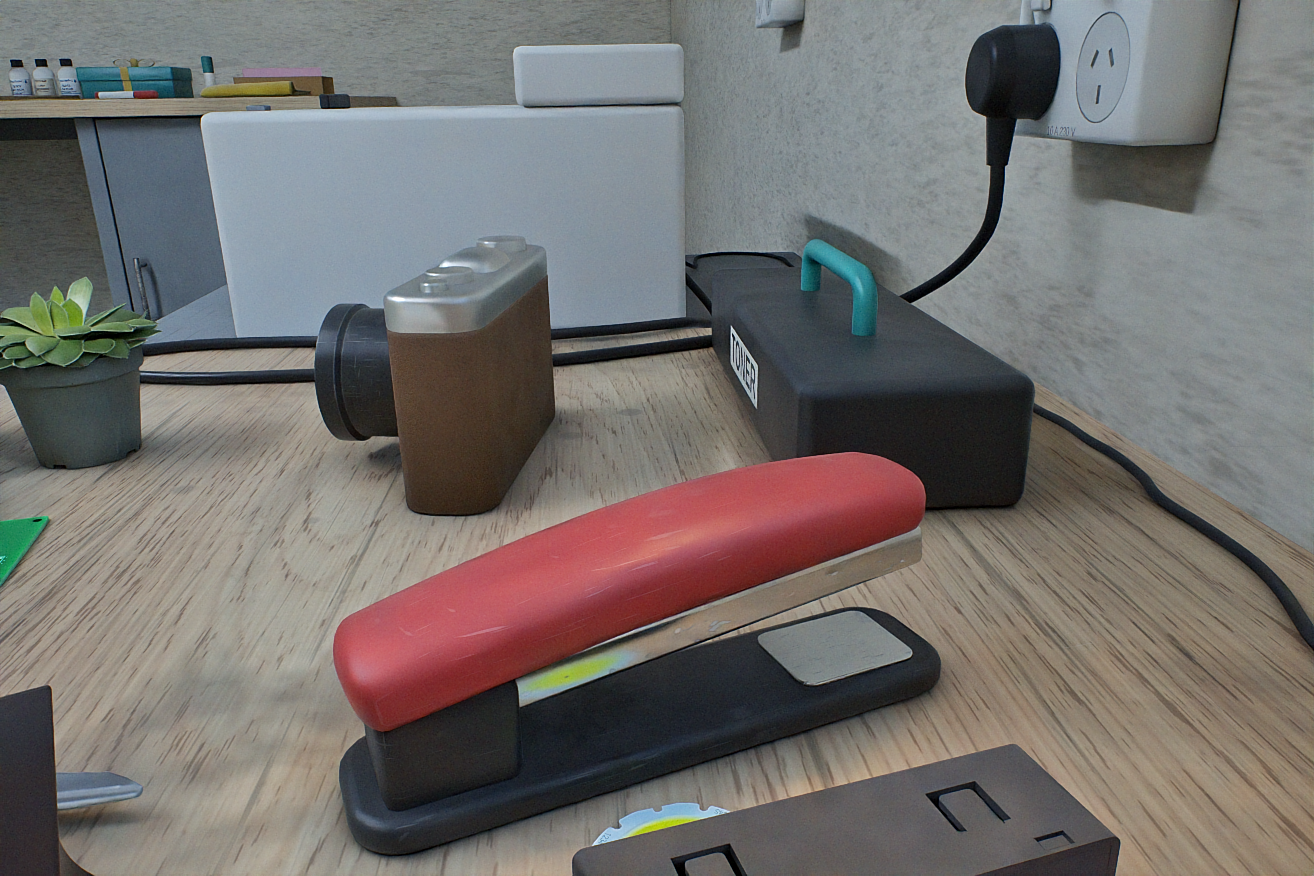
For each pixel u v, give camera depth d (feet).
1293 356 1.158
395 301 1.094
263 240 2.305
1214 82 1.254
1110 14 1.308
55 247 8.979
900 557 0.788
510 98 8.838
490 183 2.299
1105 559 1.036
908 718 0.779
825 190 3.370
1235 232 1.252
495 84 8.789
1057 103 1.462
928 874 0.437
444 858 0.645
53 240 8.957
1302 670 0.834
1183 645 0.874
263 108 2.397
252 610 0.966
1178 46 1.236
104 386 1.331
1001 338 1.975
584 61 2.225
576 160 2.296
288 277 2.337
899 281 2.608
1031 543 1.076
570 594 0.648
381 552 1.085
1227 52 1.244
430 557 1.071
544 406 1.446
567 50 2.217
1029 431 1.137
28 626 0.945
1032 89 1.460
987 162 1.555
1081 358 1.657
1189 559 1.033
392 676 0.612
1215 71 1.250
